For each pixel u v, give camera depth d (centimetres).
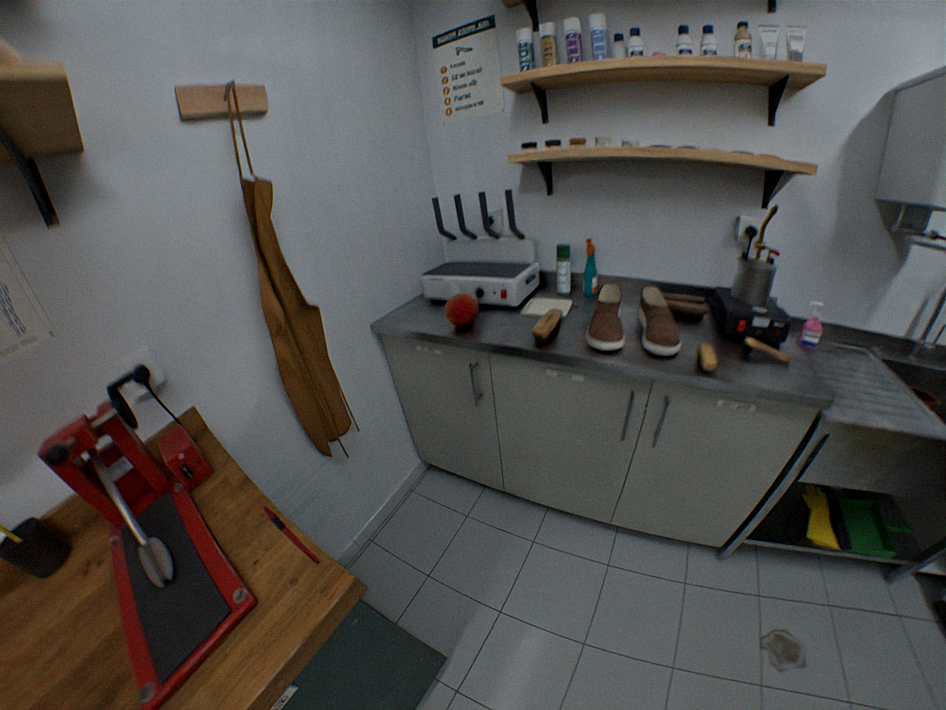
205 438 57.1
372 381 117.5
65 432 23.7
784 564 78.2
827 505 76.2
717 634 66.8
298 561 33.7
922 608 40.5
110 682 13.6
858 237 59.6
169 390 52.1
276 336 67.7
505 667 73.3
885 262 56.6
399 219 115.9
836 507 73.8
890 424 41.0
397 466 137.6
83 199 29.3
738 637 63.2
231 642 22.1
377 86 88.5
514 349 85.6
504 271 109.7
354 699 35.0
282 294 72.7
